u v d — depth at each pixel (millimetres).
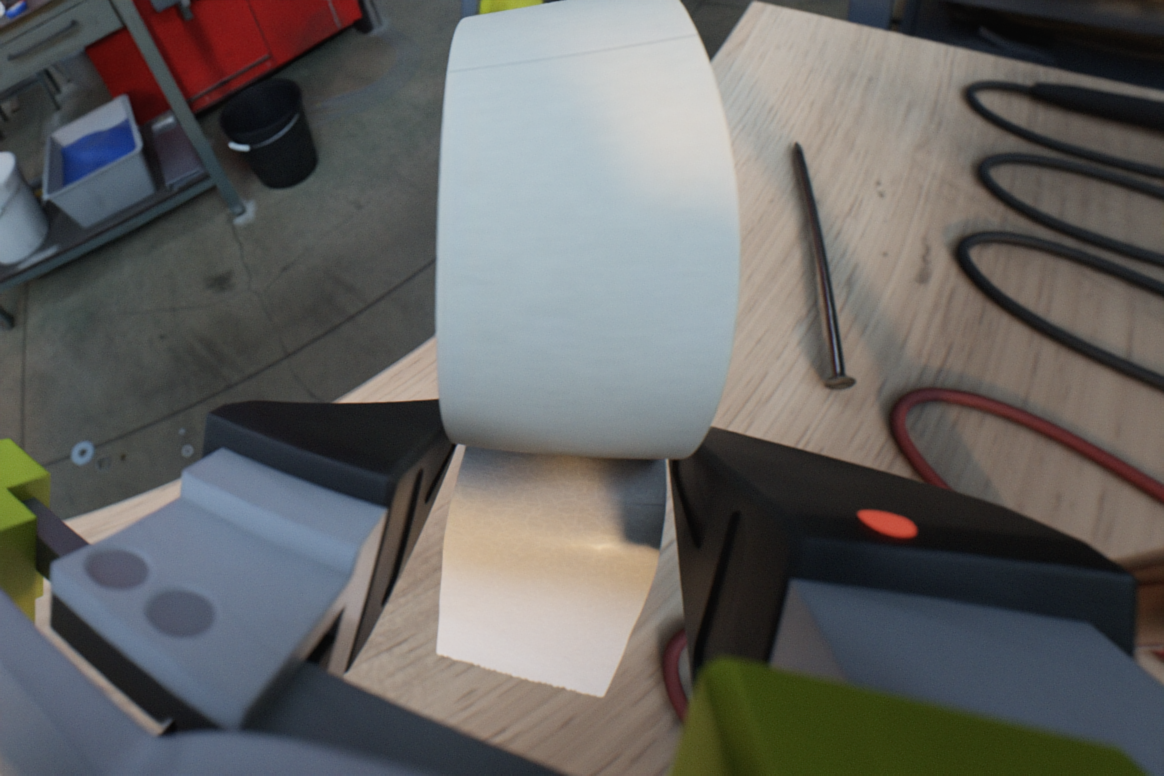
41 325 1311
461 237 53
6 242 1306
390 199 1248
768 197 113
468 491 56
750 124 141
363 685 56
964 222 53
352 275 1081
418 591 75
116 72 1863
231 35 1959
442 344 51
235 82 2002
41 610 93
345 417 59
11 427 977
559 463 52
